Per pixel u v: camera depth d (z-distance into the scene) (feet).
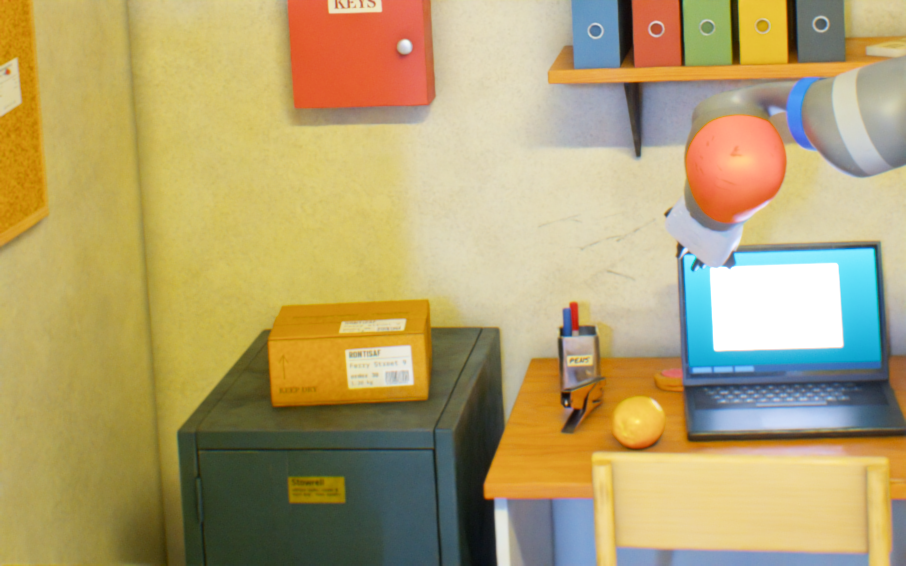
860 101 8.208
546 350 11.483
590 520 11.387
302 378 10.156
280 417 10.004
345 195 11.520
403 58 11.097
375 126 11.445
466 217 11.444
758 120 8.626
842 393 10.397
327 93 11.179
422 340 10.127
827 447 9.768
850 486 8.586
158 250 11.708
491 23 11.283
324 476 9.818
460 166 11.411
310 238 11.580
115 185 11.224
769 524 8.672
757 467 8.649
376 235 11.527
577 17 10.356
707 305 10.708
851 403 10.234
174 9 11.510
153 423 11.762
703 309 10.705
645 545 8.788
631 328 11.403
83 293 10.654
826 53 10.214
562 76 10.381
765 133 8.549
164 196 11.662
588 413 10.342
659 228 11.308
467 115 11.368
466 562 9.968
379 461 9.771
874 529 8.509
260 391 10.434
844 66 10.187
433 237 11.485
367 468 9.784
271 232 11.606
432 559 9.800
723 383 10.627
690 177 8.674
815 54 10.221
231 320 11.705
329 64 11.156
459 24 11.307
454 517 9.758
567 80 10.380
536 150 11.342
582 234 11.370
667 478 8.728
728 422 10.040
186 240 11.678
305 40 11.156
